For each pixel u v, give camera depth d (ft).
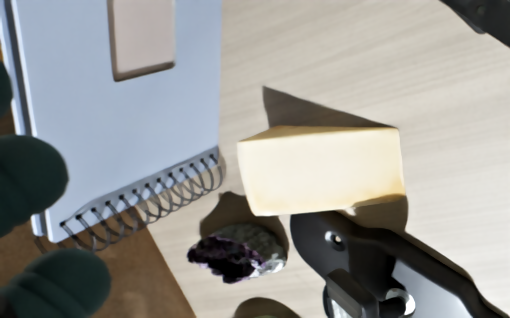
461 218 1.598
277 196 1.560
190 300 2.085
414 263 1.636
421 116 1.495
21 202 0.331
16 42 1.082
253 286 1.958
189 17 1.429
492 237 1.596
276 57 1.541
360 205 1.599
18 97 1.142
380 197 1.600
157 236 1.986
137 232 1.946
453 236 1.632
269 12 1.489
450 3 1.041
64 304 0.353
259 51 1.548
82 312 0.364
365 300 1.450
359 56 1.470
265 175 1.537
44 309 0.345
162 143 1.507
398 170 1.577
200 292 2.050
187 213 1.895
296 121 1.613
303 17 1.467
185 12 1.410
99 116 1.289
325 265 1.738
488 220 1.575
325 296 1.531
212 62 1.569
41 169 0.336
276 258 1.765
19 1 1.033
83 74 1.210
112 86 1.291
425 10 1.369
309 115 1.592
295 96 1.578
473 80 1.411
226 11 1.523
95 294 0.369
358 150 1.542
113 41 1.259
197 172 1.688
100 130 1.306
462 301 1.637
